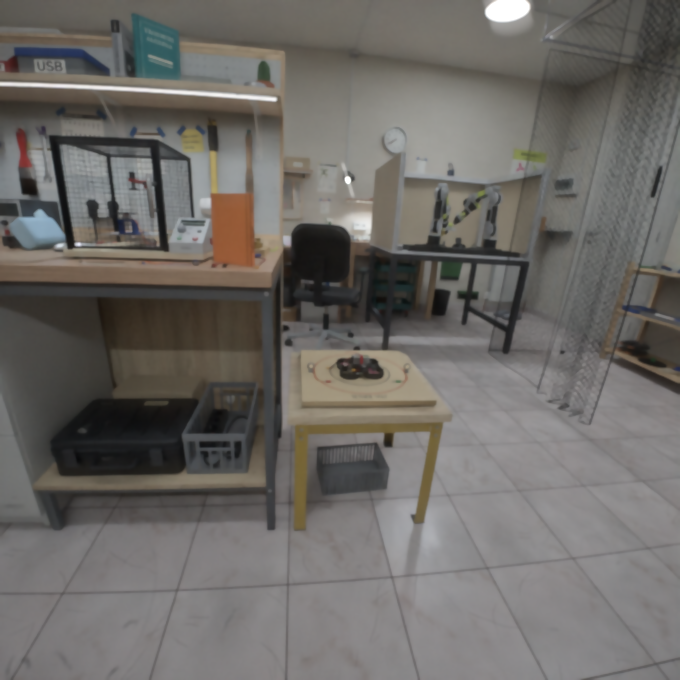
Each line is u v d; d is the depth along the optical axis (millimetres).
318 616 877
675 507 1289
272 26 2862
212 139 1184
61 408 1117
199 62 1138
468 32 2762
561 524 1201
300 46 3195
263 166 1273
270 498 1079
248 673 748
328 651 801
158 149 818
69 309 1154
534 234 2496
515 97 3569
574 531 1172
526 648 820
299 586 951
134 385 1342
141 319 1410
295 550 1059
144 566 971
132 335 1428
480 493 1334
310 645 811
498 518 1219
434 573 1009
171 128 1196
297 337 2765
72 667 724
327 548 1072
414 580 985
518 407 2013
